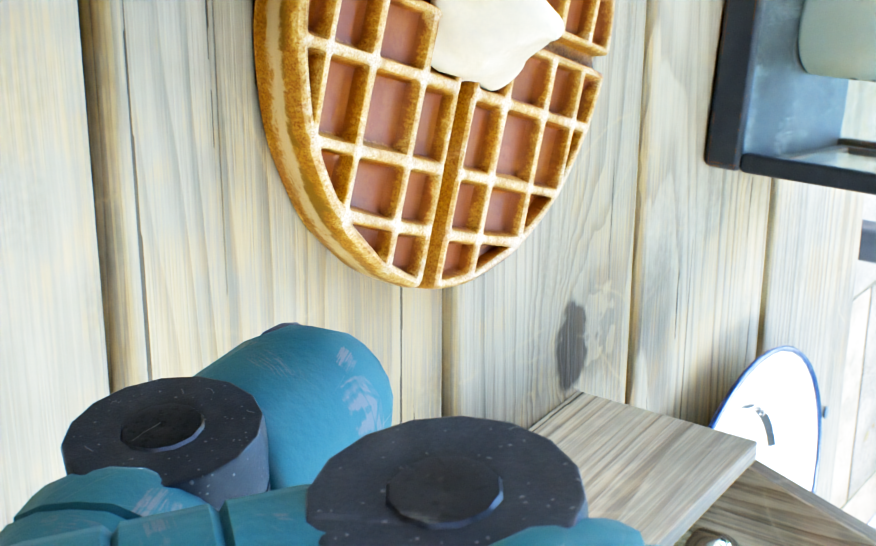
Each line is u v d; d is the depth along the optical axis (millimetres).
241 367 232
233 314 396
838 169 601
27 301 334
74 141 336
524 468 141
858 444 3587
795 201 747
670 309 643
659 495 504
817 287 805
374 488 139
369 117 408
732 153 627
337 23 388
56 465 352
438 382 492
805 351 811
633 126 574
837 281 832
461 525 133
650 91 585
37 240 333
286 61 372
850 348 3373
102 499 198
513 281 520
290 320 418
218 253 386
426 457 143
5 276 327
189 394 224
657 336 637
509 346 528
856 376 3458
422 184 437
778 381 733
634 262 611
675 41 591
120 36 342
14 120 320
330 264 428
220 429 214
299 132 380
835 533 522
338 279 433
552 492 137
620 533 134
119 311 365
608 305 589
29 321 336
